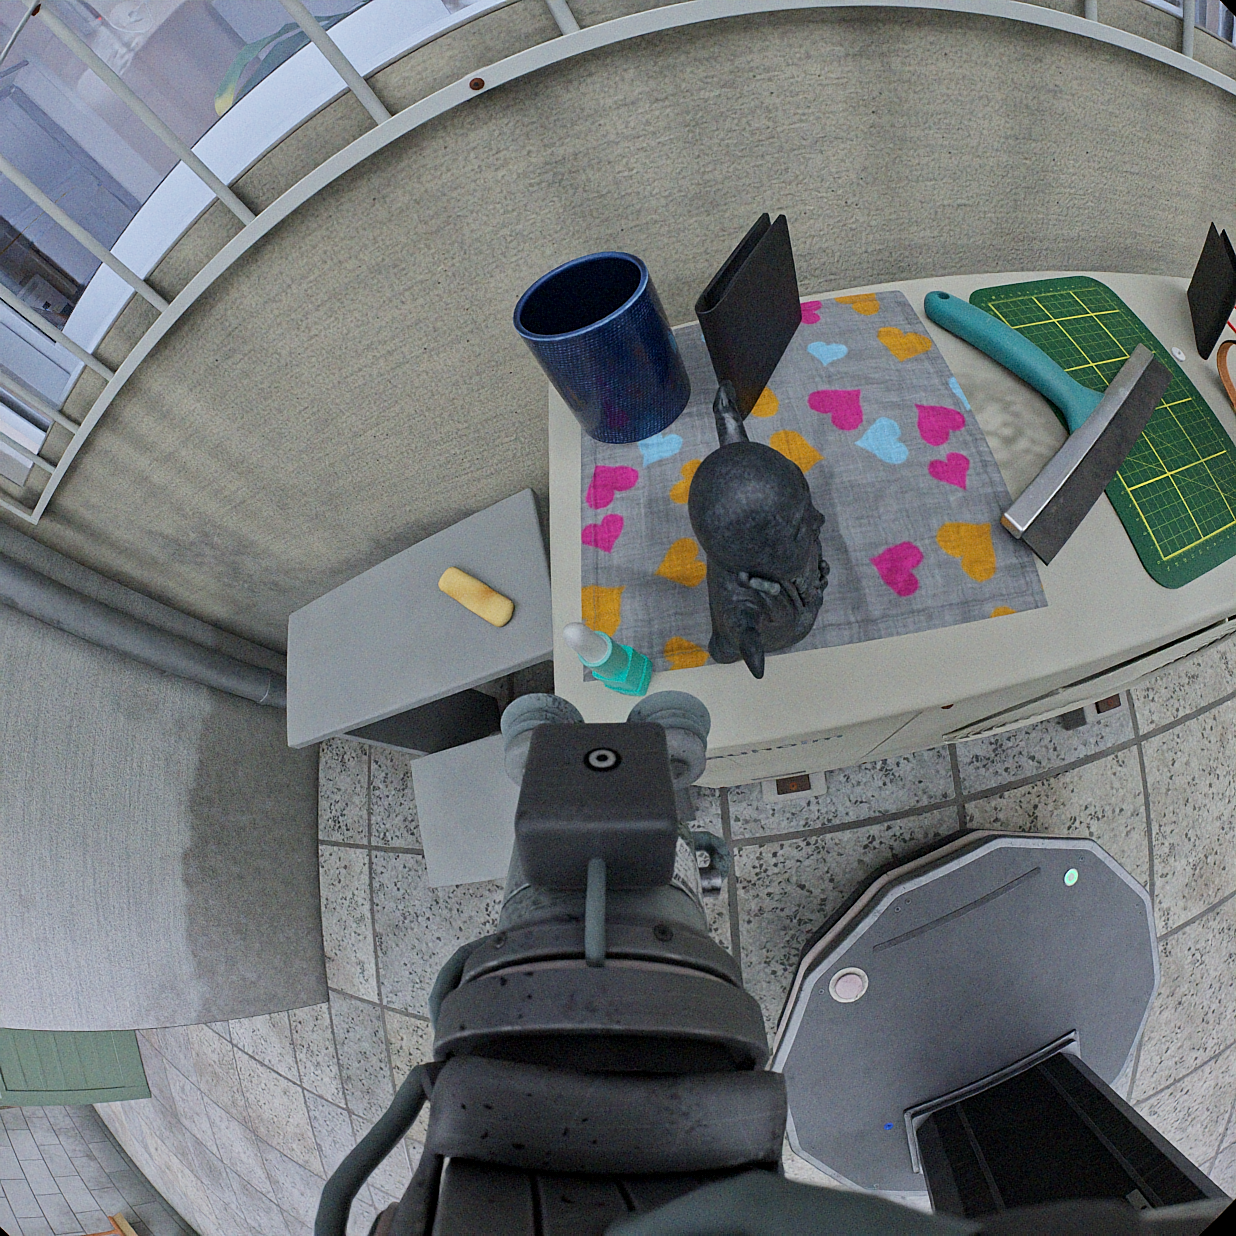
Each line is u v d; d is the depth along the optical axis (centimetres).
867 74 19.1
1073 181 20.9
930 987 41.9
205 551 69.4
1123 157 15.8
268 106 28.3
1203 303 16.9
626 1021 6.5
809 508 19.0
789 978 68.3
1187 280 20.2
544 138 25.9
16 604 47.7
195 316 32.9
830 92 21.2
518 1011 6.8
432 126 23.7
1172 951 37.3
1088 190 21.0
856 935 48.2
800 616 24.7
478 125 24.3
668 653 28.7
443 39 17.5
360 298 36.6
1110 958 31.9
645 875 9.8
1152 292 22.1
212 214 24.6
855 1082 39.8
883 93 20.2
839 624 25.7
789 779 72.3
